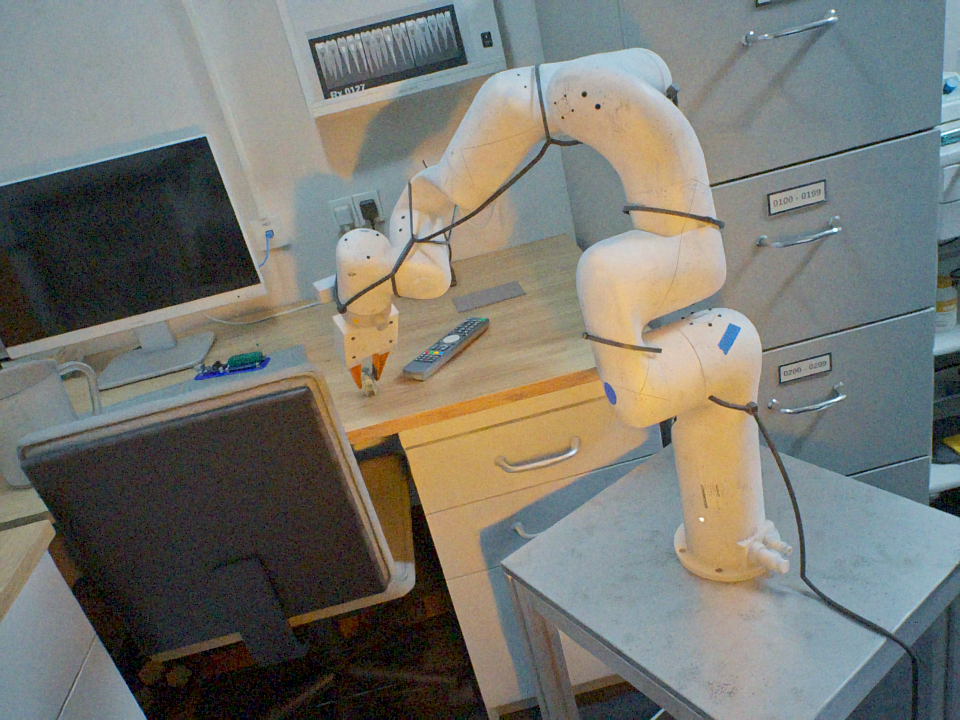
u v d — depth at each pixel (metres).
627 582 0.939
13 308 1.549
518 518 1.323
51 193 1.470
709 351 0.793
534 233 1.826
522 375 1.217
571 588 0.951
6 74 1.552
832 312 1.296
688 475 0.880
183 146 1.466
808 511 0.980
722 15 1.081
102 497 1.075
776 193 1.195
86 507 1.079
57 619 1.035
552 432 1.262
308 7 1.526
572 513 1.081
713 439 0.839
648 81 0.806
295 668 1.806
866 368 1.350
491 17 1.566
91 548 1.113
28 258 1.513
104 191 1.481
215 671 1.856
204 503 1.105
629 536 1.012
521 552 1.031
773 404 1.347
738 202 1.195
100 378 1.600
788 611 0.848
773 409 1.355
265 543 1.156
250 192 1.704
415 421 1.187
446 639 1.781
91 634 1.105
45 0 1.510
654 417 0.796
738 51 1.103
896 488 1.469
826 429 1.392
